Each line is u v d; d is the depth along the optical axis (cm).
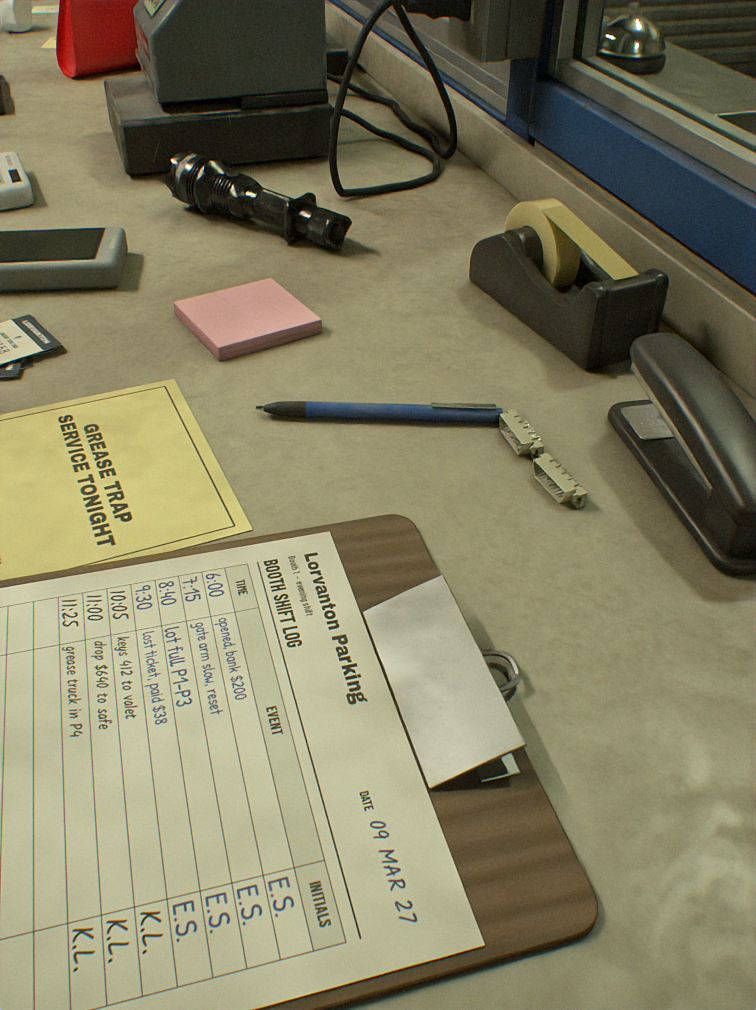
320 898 31.7
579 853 33.6
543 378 59.5
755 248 56.9
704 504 48.2
